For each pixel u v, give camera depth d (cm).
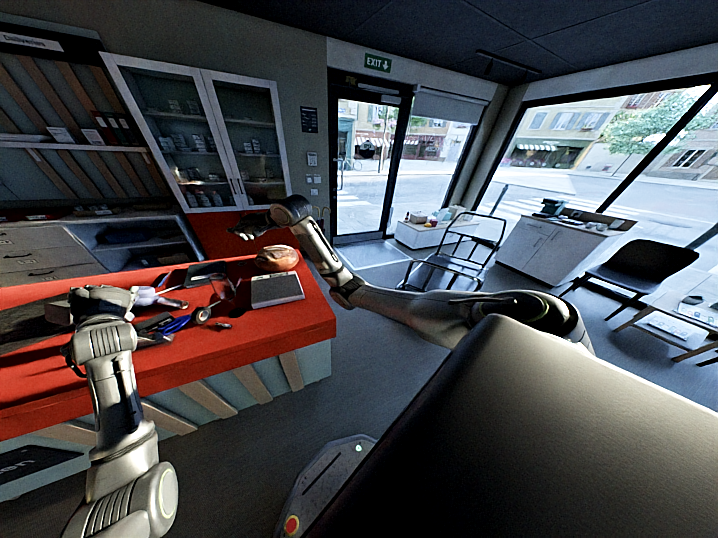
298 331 71.9
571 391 11.8
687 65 160.9
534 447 9.4
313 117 201.3
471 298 27.1
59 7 119.5
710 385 143.3
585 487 8.3
